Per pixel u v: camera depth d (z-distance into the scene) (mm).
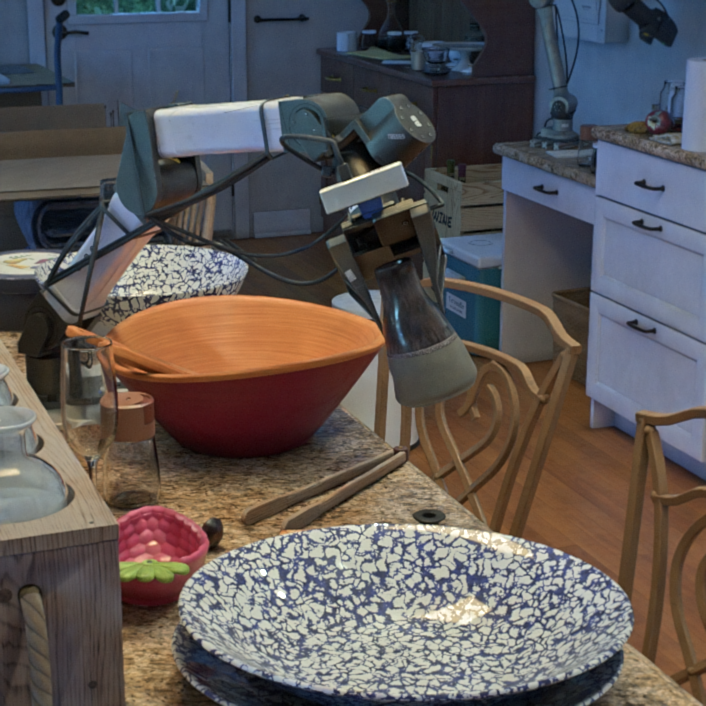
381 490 1813
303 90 7195
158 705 1340
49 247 3915
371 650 1397
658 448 1956
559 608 1406
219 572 1424
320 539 1496
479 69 6066
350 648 1400
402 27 7183
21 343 2034
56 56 5542
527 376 2354
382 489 1816
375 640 1415
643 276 4376
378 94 6513
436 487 1841
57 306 1996
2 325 2437
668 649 3396
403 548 1499
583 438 4678
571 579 1423
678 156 4114
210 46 6982
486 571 1471
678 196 4160
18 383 1554
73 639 1231
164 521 1608
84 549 1214
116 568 1228
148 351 2022
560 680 1226
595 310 4631
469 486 2442
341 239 1652
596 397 4679
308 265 6761
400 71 6252
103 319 2216
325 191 1623
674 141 4181
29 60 6704
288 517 1687
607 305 4563
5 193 3760
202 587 1393
